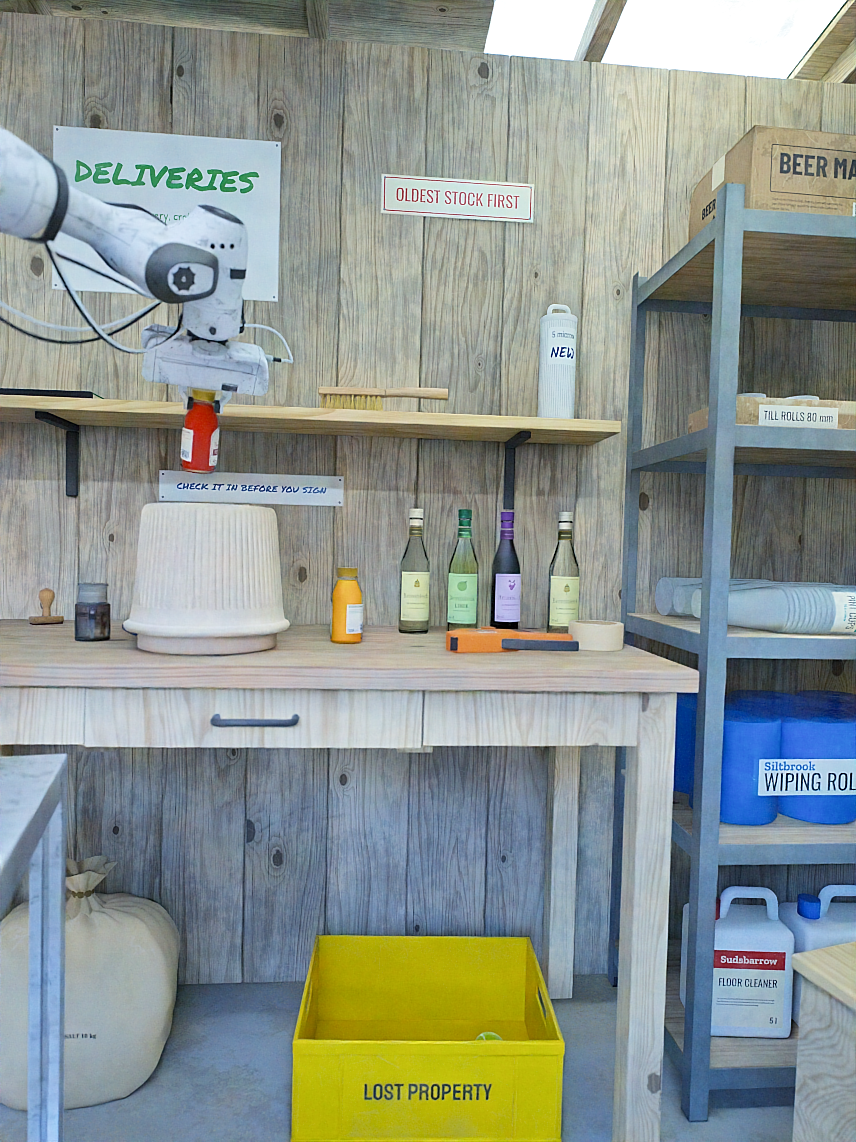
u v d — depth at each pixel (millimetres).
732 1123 1349
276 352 1688
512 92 1712
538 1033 1444
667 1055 1528
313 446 1702
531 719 1176
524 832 1779
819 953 1098
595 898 1800
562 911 1701
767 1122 1354
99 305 1651
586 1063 1497
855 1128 1011
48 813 924
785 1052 1397
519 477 1746
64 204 900
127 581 1677
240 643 1207
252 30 1758
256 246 1673
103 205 1035
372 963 1586
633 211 1747
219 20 1731
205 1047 1515
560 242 1734
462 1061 1256
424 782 1753
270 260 1677
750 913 1496
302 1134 1251
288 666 1107
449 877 1767
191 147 1653
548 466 1751
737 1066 1355
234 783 1715
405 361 1713
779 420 1411
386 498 1721
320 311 1693
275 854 1729
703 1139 1311
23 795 876
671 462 1757
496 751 1766
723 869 1826
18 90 1620
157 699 1119
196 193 1658
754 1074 1355
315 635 1486
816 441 1321
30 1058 1015
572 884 1700
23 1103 1321
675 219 1756
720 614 1316
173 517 1177
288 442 1697
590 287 1744
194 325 1137
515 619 1577
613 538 1771
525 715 1175
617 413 1761
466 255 1717
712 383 1323
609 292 1749
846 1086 1026
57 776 973
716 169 1518
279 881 1732
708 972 1339
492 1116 1261
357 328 1701
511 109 1713
